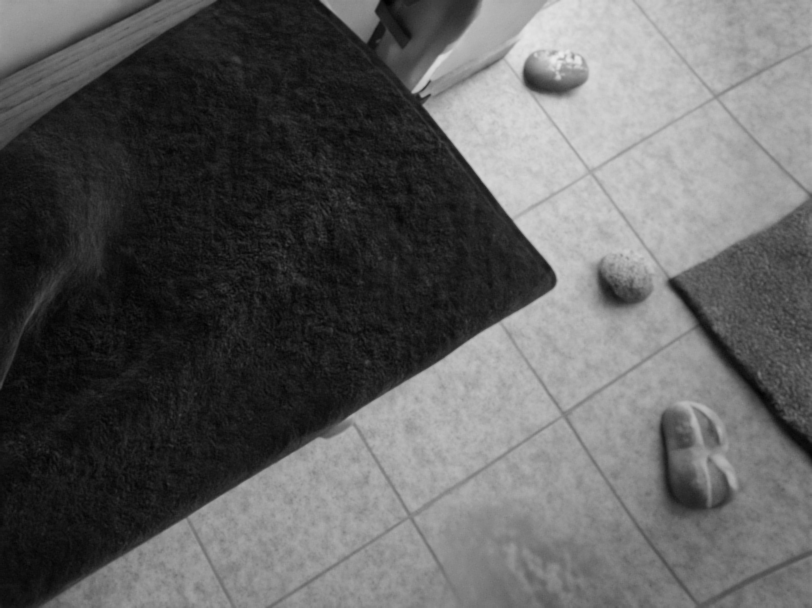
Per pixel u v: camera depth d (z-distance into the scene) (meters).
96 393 0.509
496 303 0.533
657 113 1.513
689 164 1.480
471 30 1.271
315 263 0.539
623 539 1.274
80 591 1.250
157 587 1.252
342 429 0.583
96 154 0.540
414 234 0.550
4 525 0.481
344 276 0.536
